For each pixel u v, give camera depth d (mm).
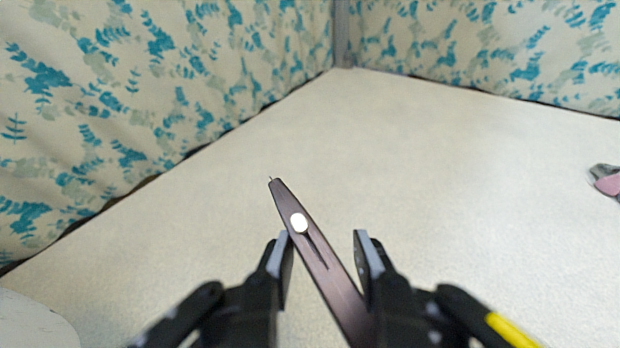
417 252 334
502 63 572
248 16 550
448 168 445
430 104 619
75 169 426
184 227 422
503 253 317
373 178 451
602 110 495
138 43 409
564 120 503
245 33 571
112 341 299
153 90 472
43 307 174
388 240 354
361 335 85
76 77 358
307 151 539
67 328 164
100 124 422
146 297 337
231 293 78
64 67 343
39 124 356
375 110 632
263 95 718
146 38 406
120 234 429
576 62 482
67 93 368
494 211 366
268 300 68
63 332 157
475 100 605
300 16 686
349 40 848
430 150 488
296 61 747
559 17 451
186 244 395
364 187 437
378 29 739
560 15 448
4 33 295
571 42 466
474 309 60
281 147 563
